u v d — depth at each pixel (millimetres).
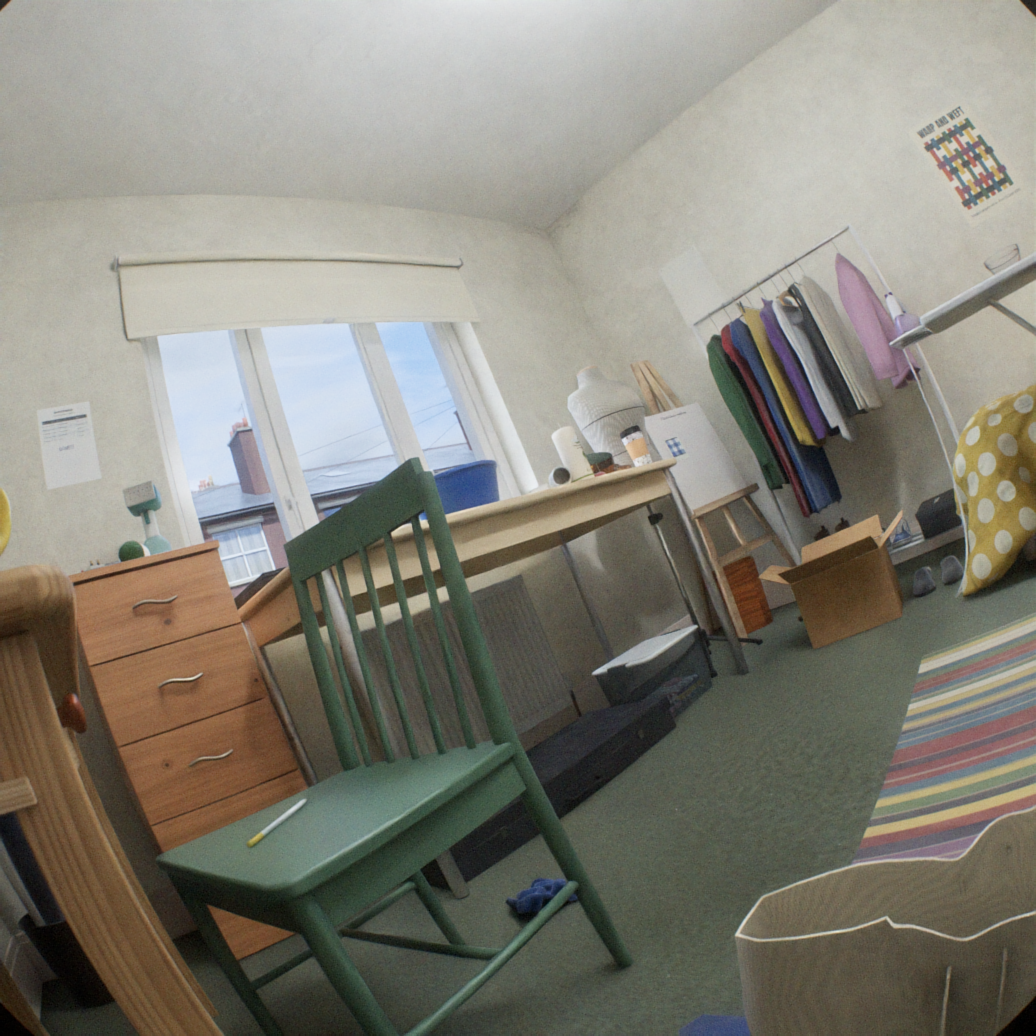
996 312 2242
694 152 3180
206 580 1540
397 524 973
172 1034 222
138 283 2076
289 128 2282
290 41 1803
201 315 2225
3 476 1551
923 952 228
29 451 1639
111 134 1773
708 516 3645
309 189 2753
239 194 2544
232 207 2503
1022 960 187
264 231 2579
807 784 1184
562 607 2917
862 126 2456
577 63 2513
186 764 1324
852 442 2693
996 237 2135
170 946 906
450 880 1315
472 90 2500
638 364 3371
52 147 1634
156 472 1941
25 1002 632
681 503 2442
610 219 3688
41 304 1782
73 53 1297
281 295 2509
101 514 1763
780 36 2546
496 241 3656
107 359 1926
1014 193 1987
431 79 2334
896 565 2822
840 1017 257
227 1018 872
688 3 2209
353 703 1040
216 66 1749
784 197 2891
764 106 2799
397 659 2195
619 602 3174
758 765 1424
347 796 819
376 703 1002
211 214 2416
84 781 951
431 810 675
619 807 1563
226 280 2351
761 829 1091
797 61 2567
